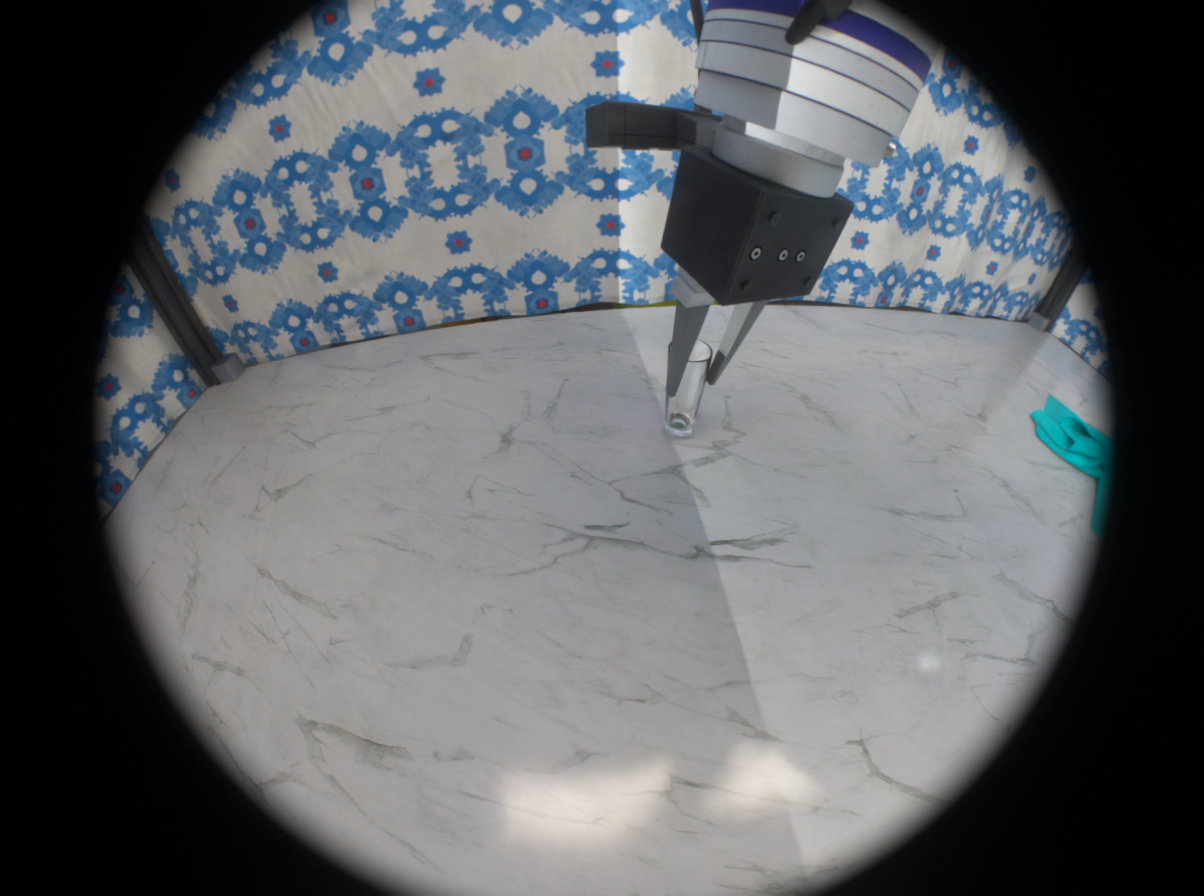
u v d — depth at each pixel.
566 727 0.168
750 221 0.136
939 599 0.197
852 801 0.121
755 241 0.144
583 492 0.287
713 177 0.144
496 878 0.106
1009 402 0.356
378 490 0.288
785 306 0.522
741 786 0.139
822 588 0.218
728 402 0.359
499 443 0.326
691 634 0.206
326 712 0.159
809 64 0.080
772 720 0.163
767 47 0.083
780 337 0.452
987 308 0.557
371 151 0.317
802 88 0.087
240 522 0.255
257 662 0.172
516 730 0.166
